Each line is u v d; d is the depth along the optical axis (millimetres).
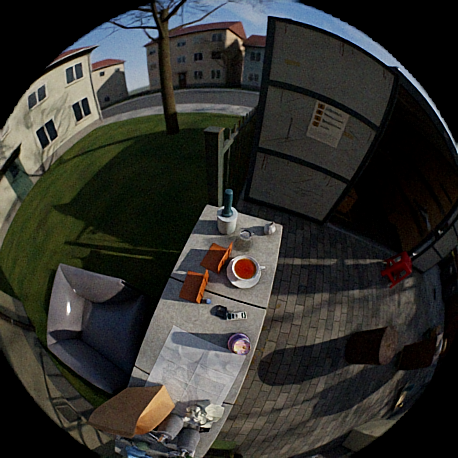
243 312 550
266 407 808
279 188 1644
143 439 178
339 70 392
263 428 653
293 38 296
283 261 1569
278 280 1465
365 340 849
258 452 413
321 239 1728
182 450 132
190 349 481
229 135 708
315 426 549
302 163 1274
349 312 1258
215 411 340
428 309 936
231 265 649
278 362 1060
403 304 1180
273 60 554
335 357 1019
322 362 1013
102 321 742
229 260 674
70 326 590
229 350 486
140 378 390
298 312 1299
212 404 346
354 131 778
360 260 1587
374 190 2512
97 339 667
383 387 547
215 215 795
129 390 319
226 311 565
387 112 416
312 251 1639
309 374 963
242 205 1936
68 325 577
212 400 371
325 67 434
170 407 315
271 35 327
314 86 632
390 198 1908
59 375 513
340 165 1112
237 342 415
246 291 608
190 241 714
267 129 1128
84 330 688
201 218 783
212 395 384
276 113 970
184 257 673
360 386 726
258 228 764
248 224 774
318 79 561
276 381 959
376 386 622
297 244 1679
